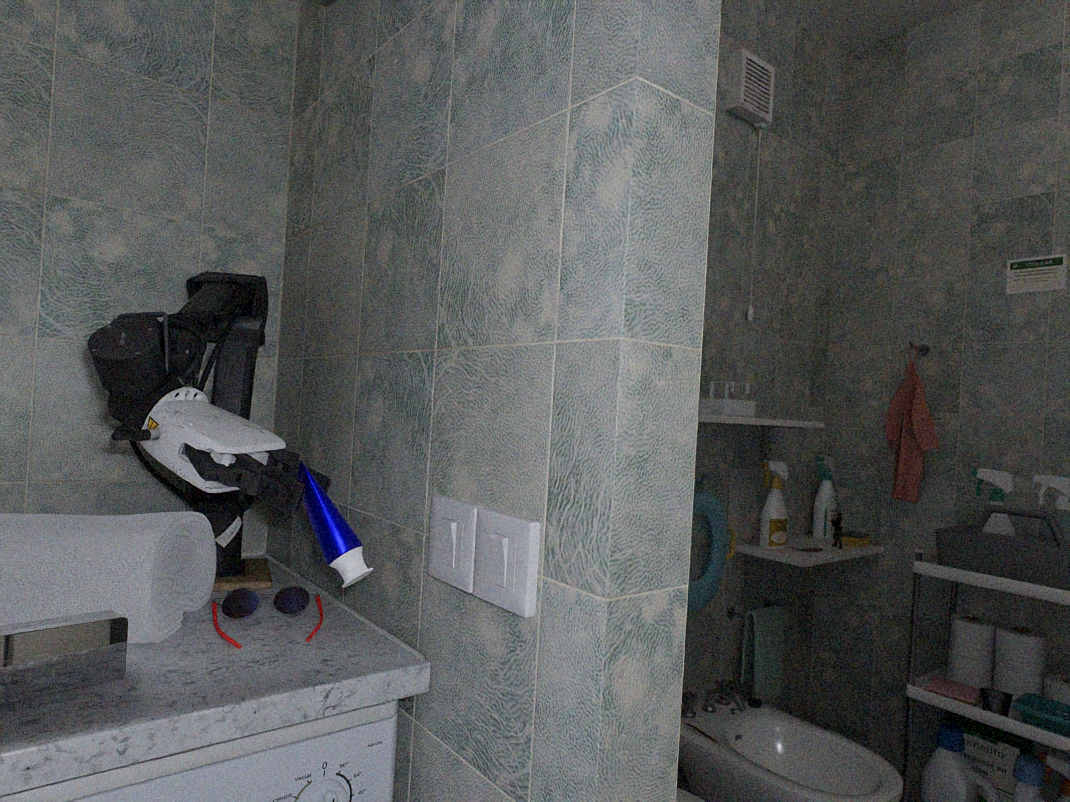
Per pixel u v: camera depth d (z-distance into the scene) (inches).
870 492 86.18
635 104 20.95
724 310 76.90
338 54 40.28
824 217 89.70
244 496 38.29
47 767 20.29
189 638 29.54
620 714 21.36
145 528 29.55
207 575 35.12
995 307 76.41
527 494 24.13
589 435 21.79
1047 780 67.92
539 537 23.48
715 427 76.53
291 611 33.29
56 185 38.28
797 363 86.72
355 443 35.66
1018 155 75.41
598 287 21.81
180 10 41.88
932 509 80.44
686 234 22.63
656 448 22.03
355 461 35.55
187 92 42.26
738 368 78.90
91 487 39.76
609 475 21.00
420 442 30.29
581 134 22.83
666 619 22.60
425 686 28.29
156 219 41.42
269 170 45.47
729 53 76.02
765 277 81.72
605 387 21.33
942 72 82.01
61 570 27.72
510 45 26.36
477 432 26.80
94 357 24.78
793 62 84.06
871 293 87.34
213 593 36.26
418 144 31.86
